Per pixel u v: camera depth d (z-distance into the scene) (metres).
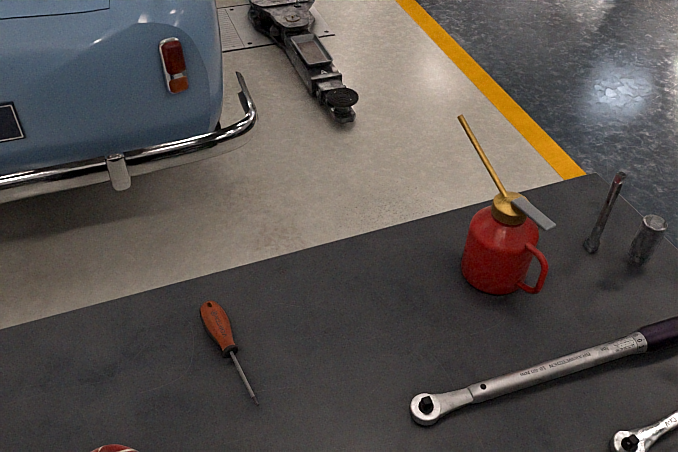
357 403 0.679
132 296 0.772
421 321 0.757
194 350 0.720
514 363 0.719
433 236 0.858
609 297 0.791
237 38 3.106
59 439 0.641
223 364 0.708
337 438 0.650
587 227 0.878
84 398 0.674
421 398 0.656
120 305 0.762
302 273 0.805
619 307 0.780
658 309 0.780
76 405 0.668
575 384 0.702
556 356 0.727
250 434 0.650
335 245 0.841
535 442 0.653
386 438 0.651
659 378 0.710
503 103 2.772
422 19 3.300
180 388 0.686
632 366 0.721
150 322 0.746
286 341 0.732
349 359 0.717
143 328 0.739
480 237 0.748
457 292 0.790
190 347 0.723
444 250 0.840
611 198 0.783
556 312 0.772
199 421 0.659
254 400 0.661
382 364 0.714
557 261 0.832
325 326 0.748
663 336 0.717
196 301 0.769
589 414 0.677
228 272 0.803
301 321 0.753
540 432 0.661
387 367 0.711
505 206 0.729
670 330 0.720
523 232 0.739
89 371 0.697
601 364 0.721
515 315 0.767
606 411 0.680
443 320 0.759
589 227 0.879
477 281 0.784
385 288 0.792
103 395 0.677
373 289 0.790
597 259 0.836
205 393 0.682
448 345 0.734
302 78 2.817
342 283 0.796
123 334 0.733
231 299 0.773
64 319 0.745
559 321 0.763
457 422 0.666
